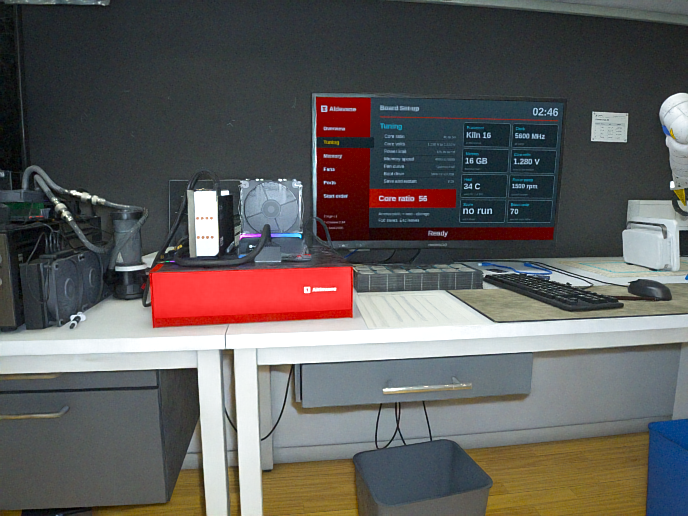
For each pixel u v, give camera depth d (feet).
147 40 4.801
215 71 4.936
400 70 5.192
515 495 5.032
